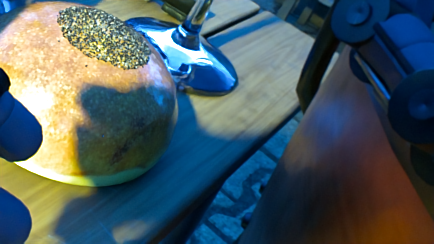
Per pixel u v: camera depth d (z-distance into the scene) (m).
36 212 0.201
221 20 0.393
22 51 0.215
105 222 0.208
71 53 0.215
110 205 0.216
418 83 0.096
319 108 0.192
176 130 0.270
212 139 0.274
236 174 1.259
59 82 0.208
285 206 0.179
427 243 0.110
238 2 0.431
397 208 0.121
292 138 0.219
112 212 0.214
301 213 0.163
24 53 0.215
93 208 0.212
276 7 2.204
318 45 0.274
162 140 0.226
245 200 1.202
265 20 0.420
